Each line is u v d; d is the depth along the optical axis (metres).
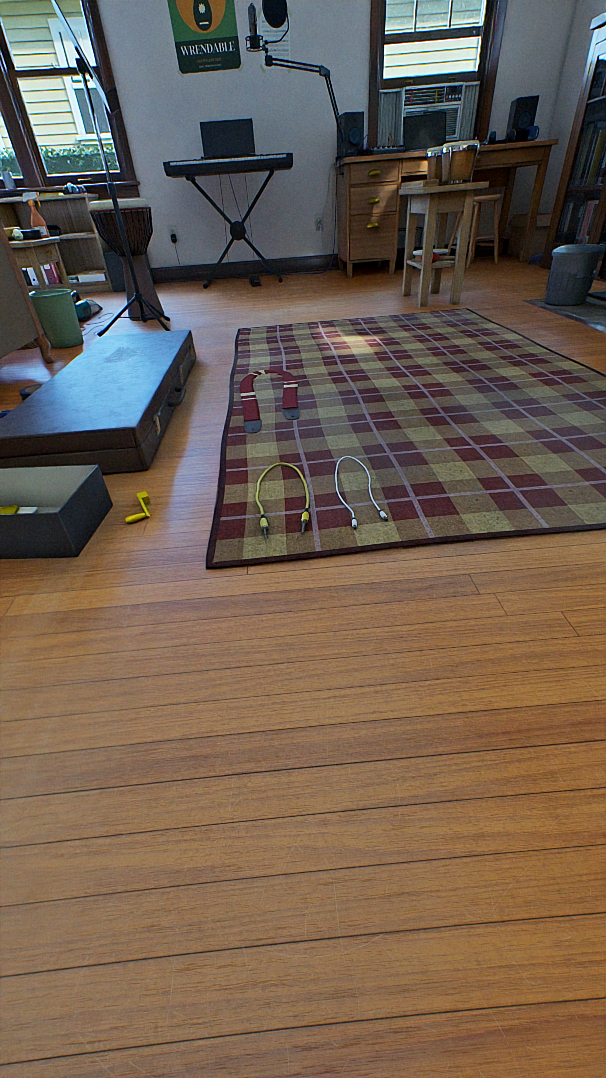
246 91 3.516
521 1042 0.360
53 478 1.009
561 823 0.476
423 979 0.390
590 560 0.797
